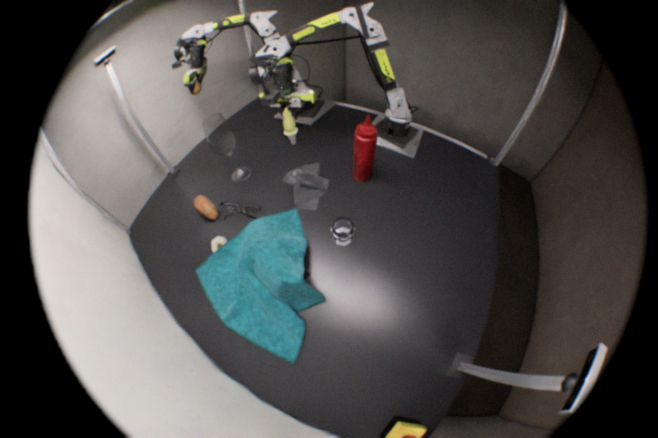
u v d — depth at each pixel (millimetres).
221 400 175
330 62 1647
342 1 1133
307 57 1329
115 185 470
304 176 516
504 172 1779
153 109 529
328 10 1106
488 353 857
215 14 465
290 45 339
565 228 886
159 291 362
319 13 1060
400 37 1334
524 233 1349
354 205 502
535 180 1576
